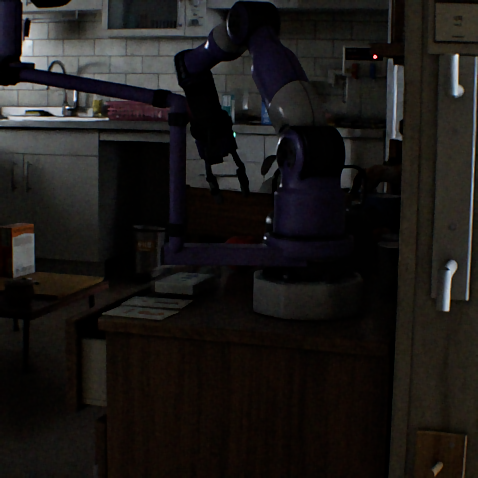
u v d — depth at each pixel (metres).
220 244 1.474
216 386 1.408
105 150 5.941
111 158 6.021
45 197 5.991
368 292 1.630
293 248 1.440
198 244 1.471
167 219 6.406
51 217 5.996
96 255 5.944
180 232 1.433
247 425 1.402
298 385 1.375
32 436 3.394
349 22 5.929
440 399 1.304
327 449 1.374
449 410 1.303
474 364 1.286
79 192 5.925
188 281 1.595
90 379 1.486
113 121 5.858
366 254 1.801
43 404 3.731
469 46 1.233
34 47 6.508
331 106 5.951
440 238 1.272
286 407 1.383
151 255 5.945
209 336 1.393
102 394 1.484
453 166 1.256
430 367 1.303
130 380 1.443
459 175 1.255
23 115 6.478
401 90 5.207
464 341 1.287
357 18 5.913
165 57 6.269
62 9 6.081
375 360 1.341
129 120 5.925
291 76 1.490
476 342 1.282
